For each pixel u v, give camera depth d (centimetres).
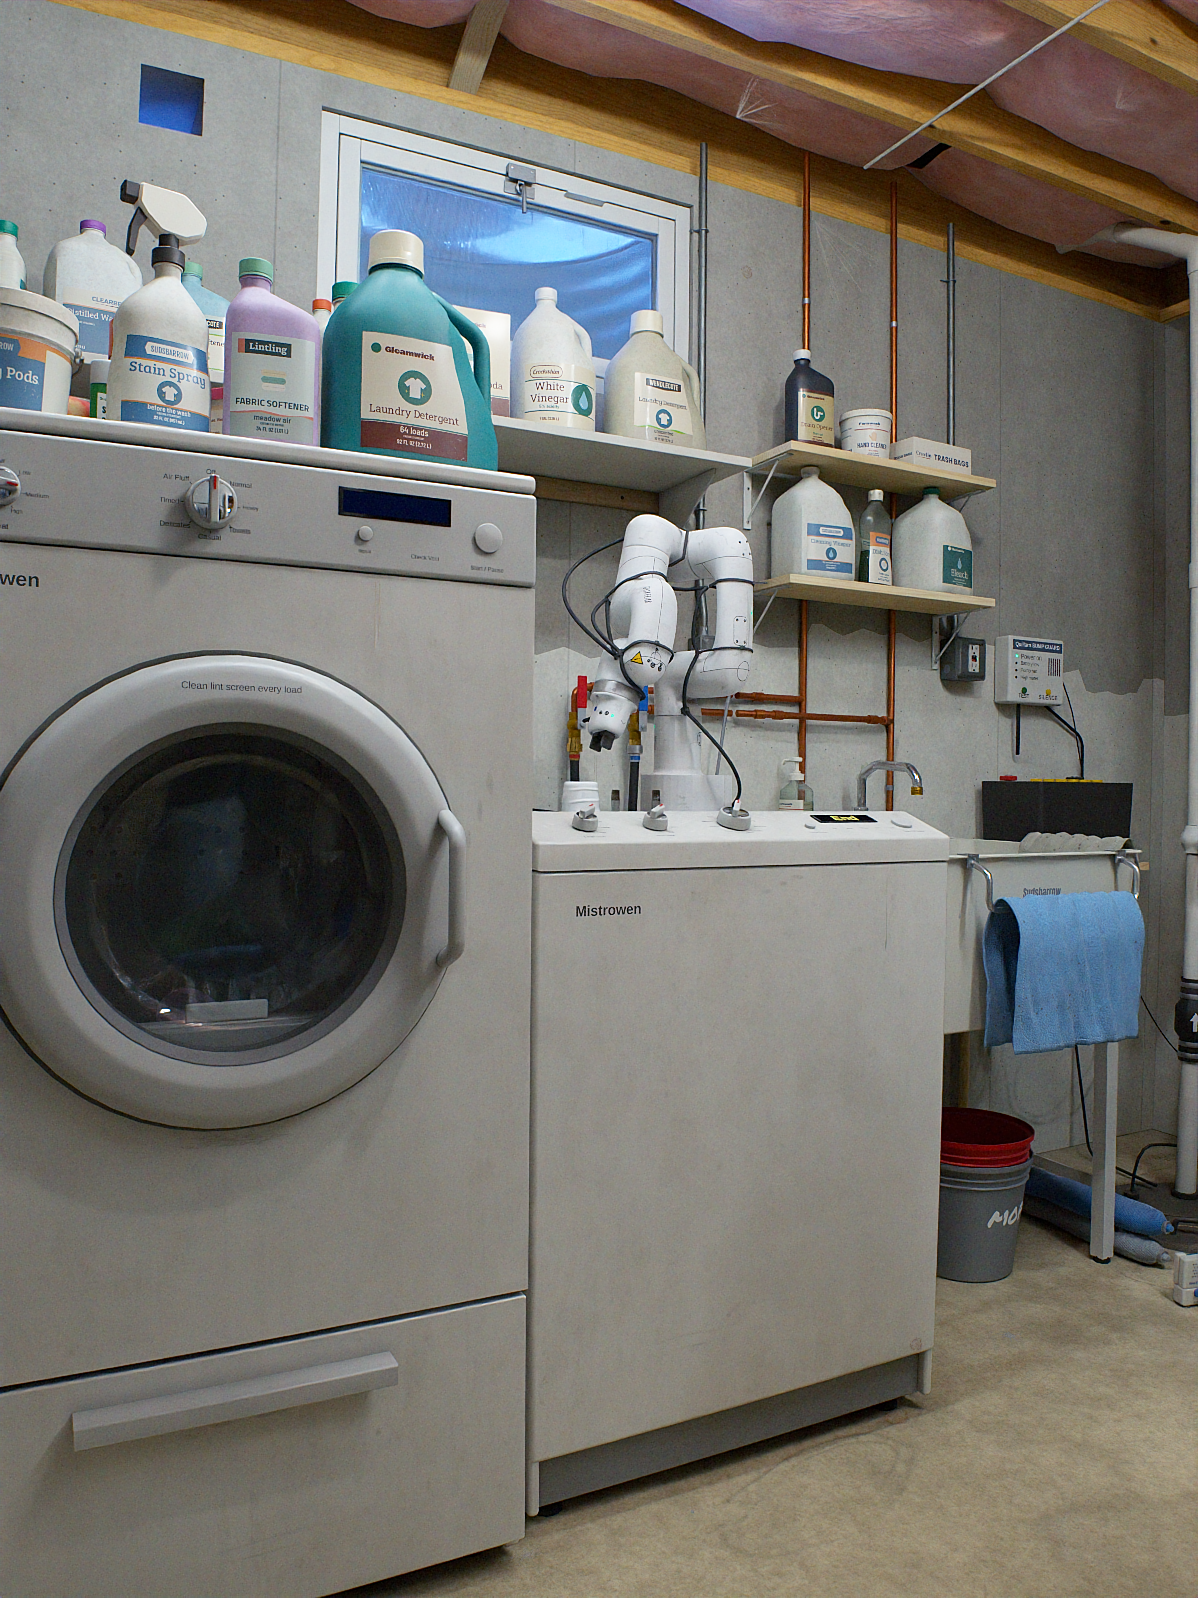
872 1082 164.7
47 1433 111.3
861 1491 152.4
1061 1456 160.0
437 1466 130.6
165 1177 116.3
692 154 255.3
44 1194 111.0
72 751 108.0
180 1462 117.3
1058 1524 144.4
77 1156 112.4
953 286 275.9
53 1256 111.4
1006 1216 218.5
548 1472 144.4
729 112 252.4
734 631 180.6
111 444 112.0
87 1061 109.1
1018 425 289.2
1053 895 205.1
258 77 201.1
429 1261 129.7
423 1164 129.1
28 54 183.6
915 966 168.0
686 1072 150.2
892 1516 146.8
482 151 222.8
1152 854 316.3
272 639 120.2
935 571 253.8
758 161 263.6
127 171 191.6
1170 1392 177.1
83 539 111.0
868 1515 147.1
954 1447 162.9
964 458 261.2
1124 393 307.7
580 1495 151.4
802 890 158.2
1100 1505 148.2
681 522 230.3
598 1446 147.7
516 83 235.3
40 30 184.3
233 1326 119.7
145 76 195.7
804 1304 160.1
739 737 251.7
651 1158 148.0
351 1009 121.9
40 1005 107.1
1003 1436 165.6
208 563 117.1
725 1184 153.4
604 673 177.0
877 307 267.3
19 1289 110.0
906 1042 167.5
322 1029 120.8
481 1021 132.0
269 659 118.4
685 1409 151.4
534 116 232.6
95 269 169.4
